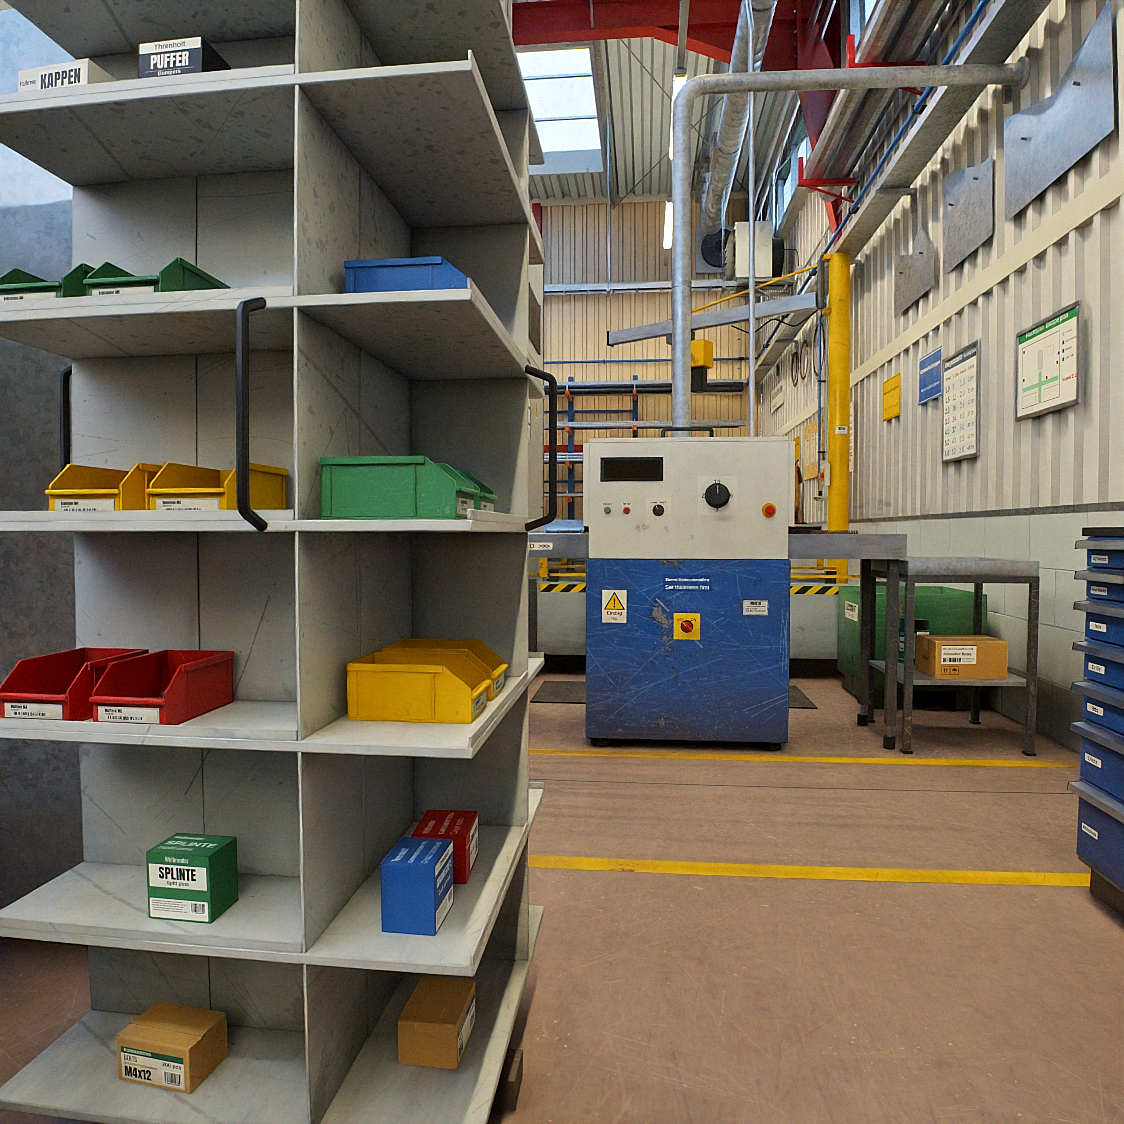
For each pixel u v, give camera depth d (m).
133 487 0.996
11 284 0.973
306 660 0.947
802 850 2.251
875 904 1.912
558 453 11.956
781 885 2.025
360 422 1.122
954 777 2.914
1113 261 3.017
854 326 6.806
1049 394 3.454
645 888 2.013
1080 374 3.199
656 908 1.904
